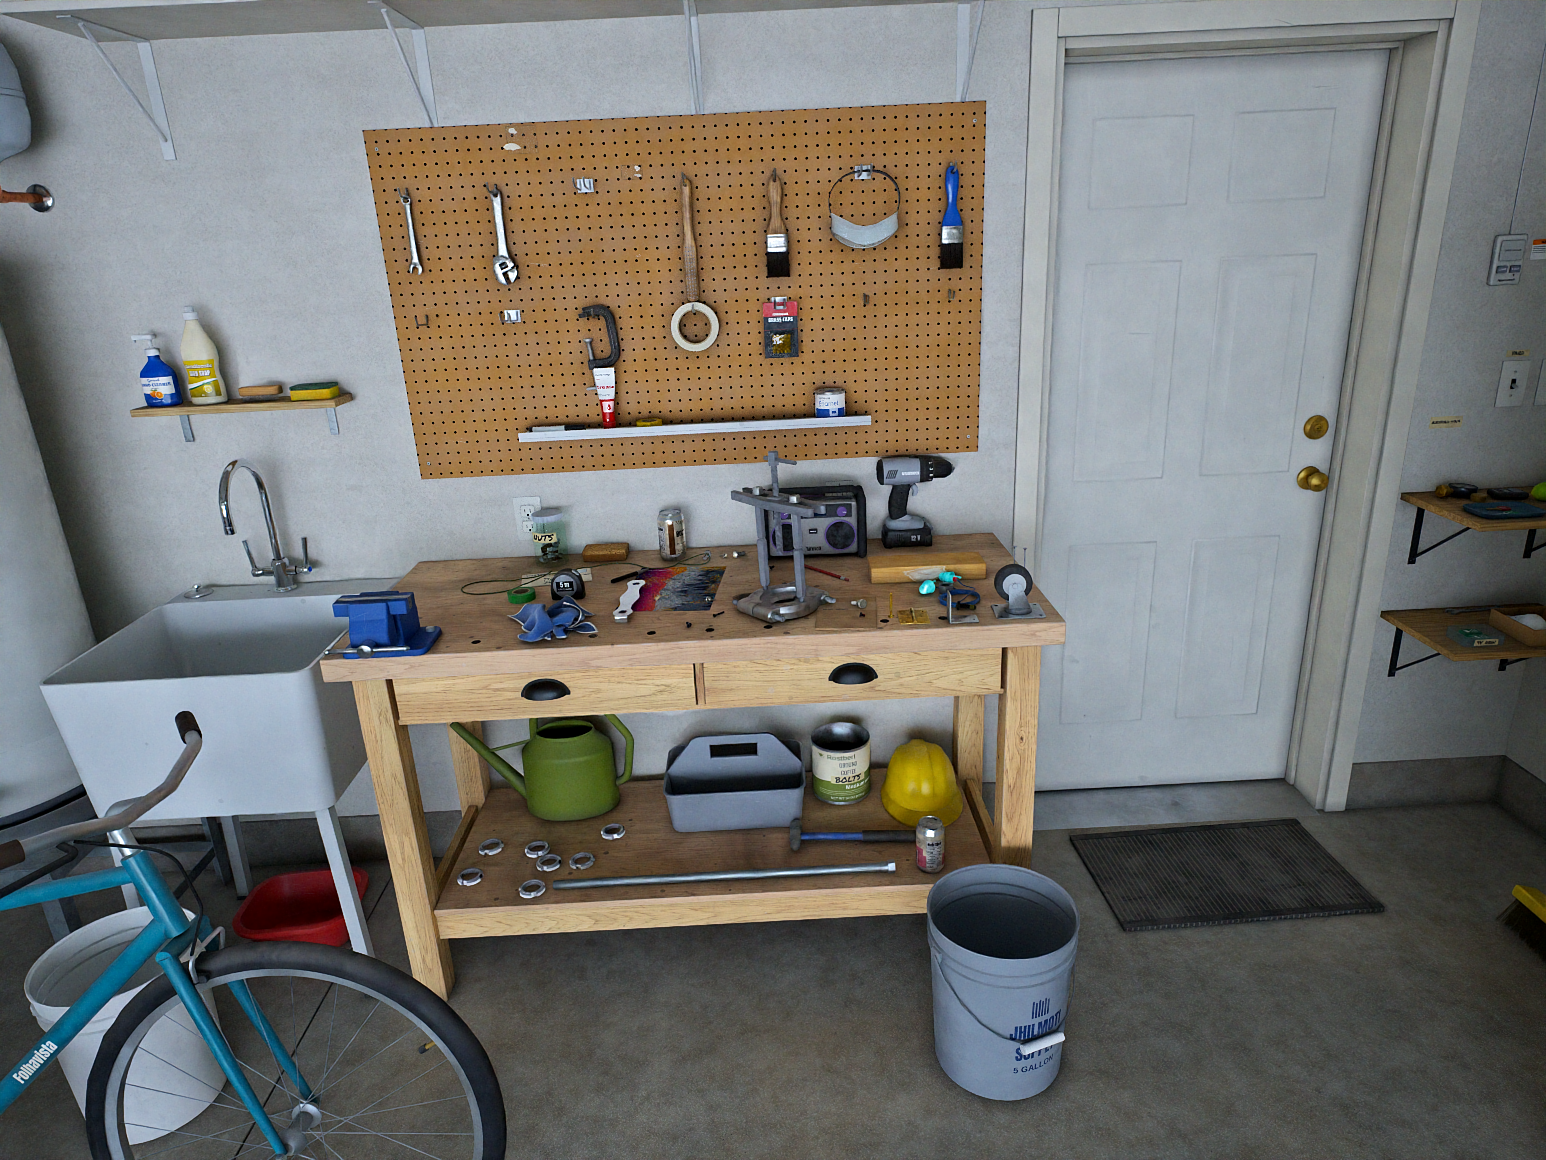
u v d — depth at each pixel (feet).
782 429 8.082
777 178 7.384
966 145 7.402
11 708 7.038
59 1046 5.083
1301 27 7.265
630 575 7.768
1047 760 9.849
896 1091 6.641
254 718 6.771
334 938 8.179
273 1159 6.364
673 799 8.064
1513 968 7.441
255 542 8.381
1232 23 7.201
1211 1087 6.555
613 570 7.980
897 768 8.360
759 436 8.096
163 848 9.119
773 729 9.091
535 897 7.491
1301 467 8.906
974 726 8.729
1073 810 9.664
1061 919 6.721
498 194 7.387
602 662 6.545
